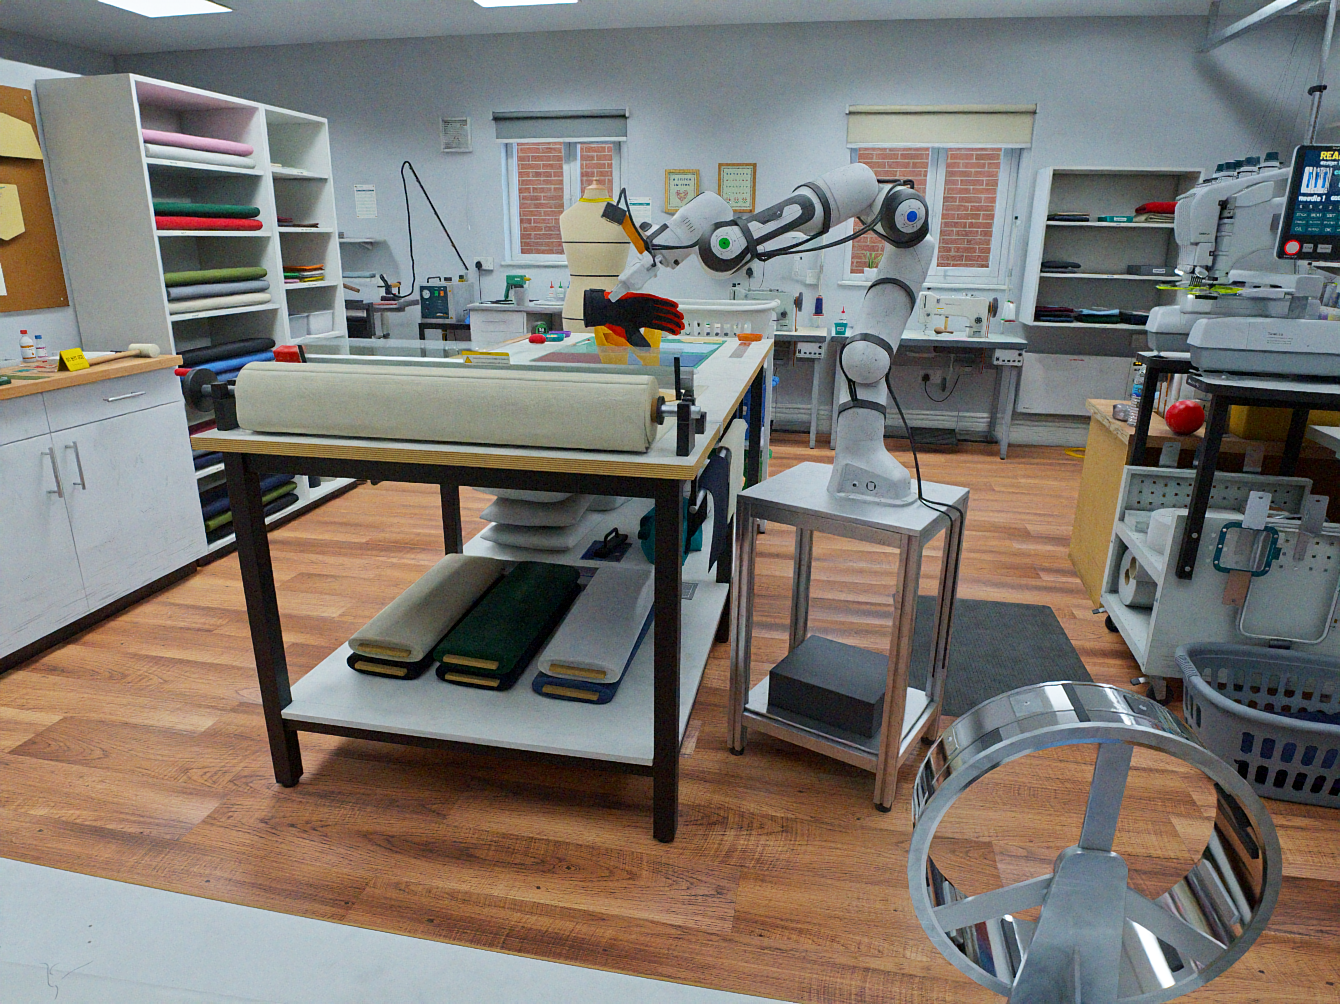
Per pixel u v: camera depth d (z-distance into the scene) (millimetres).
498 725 1968
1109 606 2861
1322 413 2722
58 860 1819
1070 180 5255
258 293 3726
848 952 1619
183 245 3743
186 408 3838
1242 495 2764
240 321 3899
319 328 4219
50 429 2656
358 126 6035
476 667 2094
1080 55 5059
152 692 2516
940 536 3952
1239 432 2831
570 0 4837
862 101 5370
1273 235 2237
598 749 1880
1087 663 2757
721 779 2148
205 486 3995
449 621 2287
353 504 4335
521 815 2004
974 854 1885
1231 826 451
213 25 5398
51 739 2265
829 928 1677
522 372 1685
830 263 5711
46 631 2688
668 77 5546
